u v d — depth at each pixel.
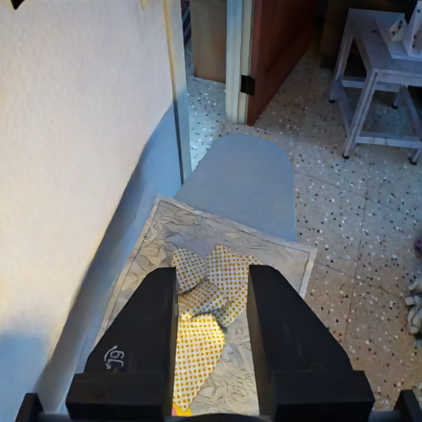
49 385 0.624
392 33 1.254
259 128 1.778
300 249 0.572
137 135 0.679
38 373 0.578
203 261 0.581
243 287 0.562
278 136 1.748
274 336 0.141
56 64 0.405
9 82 0.347
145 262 0.602
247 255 0.577
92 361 0.142
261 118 1.799
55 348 0.611
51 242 0.515
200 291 0.555
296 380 0.116
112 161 0.617
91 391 0.122
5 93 0.347
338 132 1.716
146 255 0.605
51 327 0.580
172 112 0.815
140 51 0.587
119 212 0.704
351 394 0.109
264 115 1.803
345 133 1.709
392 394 1.304
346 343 1.392
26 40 0.347
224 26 1.623
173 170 0.940
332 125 1.734
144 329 0.152
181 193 0.636
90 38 0.448
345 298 1.448
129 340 0.148
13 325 0.482
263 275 0.171
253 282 0.167
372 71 1.234
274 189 0.614
